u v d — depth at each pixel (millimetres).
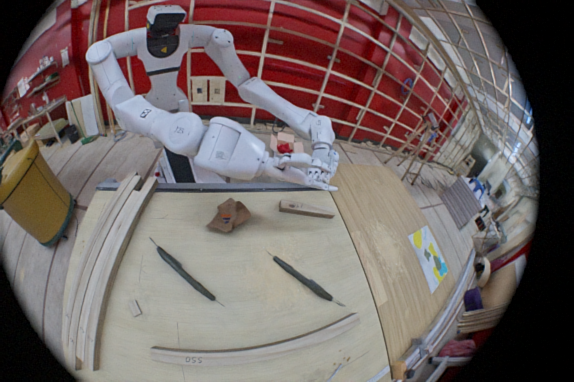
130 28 984
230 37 466
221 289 337
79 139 1542
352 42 1514
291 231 497
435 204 1982
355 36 1437
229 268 382
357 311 318
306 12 1246
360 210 609
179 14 294
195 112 2180
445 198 2049
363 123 2417
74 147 1394
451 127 2407
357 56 1523
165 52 385
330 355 224
